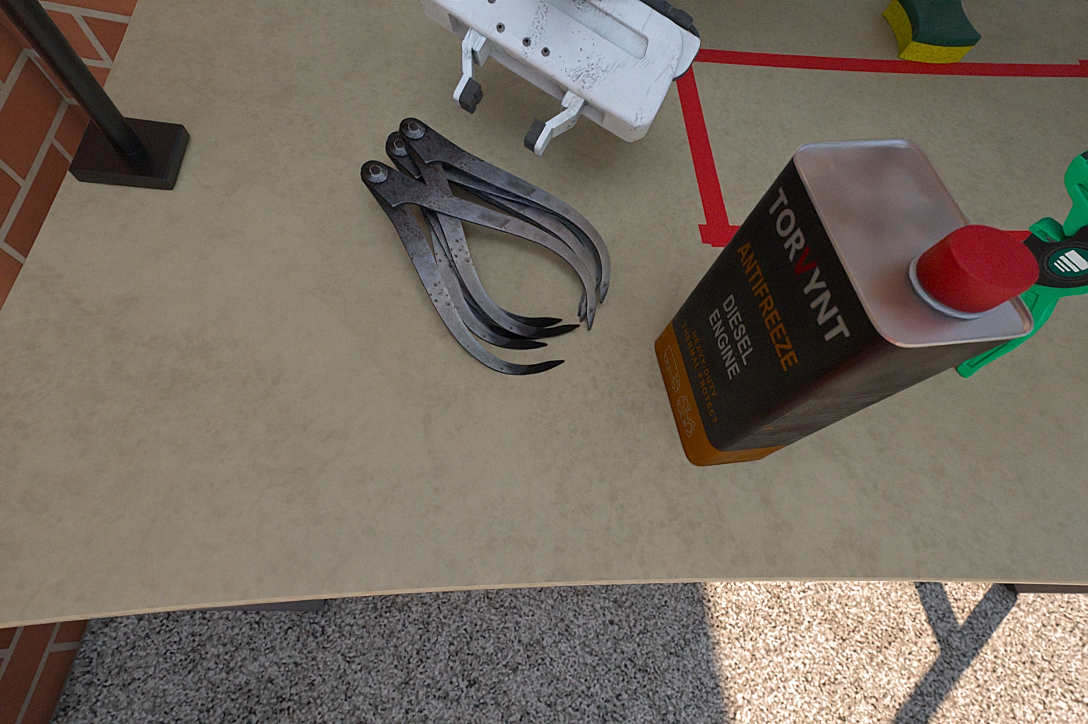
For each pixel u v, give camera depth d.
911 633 1.141
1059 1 0.715
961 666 1.128
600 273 0.433
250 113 0.465
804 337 0.248
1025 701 1.118
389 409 0.364
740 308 0.296
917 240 0.234
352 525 0.328
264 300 0.388
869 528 0.373
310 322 0.385
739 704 1.036
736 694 1.043
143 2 0.502
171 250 0.396
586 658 1.031
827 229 0.229
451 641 1.013
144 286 0.380
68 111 0.893
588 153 0.503
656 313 0.431
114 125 0.393
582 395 0.388
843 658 1.100
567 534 0.342
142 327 0.367
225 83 0.475
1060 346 0.469
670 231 0.473
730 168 0.519
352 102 0.488
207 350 0.365
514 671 1.006
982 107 0.607
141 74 0.465
